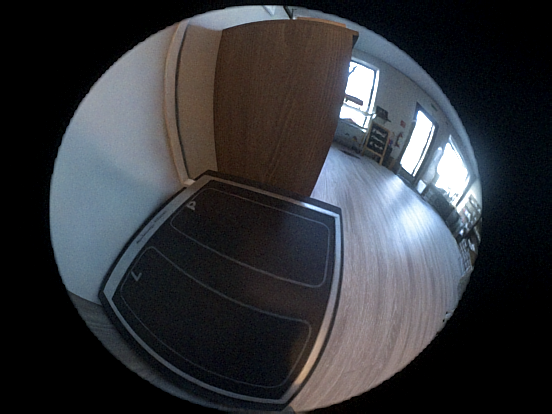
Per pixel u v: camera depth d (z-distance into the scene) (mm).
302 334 103
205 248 188
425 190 1339
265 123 291
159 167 228
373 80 764
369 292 270
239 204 270
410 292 209
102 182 89
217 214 243
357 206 604
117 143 93
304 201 327
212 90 236
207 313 115
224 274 163
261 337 100
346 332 181
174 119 186
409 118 816
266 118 279
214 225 224
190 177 354
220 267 170
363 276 319
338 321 215
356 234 459
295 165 356
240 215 248
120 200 145
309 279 168
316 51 85
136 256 142
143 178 193
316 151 302
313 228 242
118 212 144
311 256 198
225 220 235
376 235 461
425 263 295
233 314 122
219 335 94
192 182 316
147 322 68
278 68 157
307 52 95
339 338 170
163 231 195
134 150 141
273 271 175
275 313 128
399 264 334
